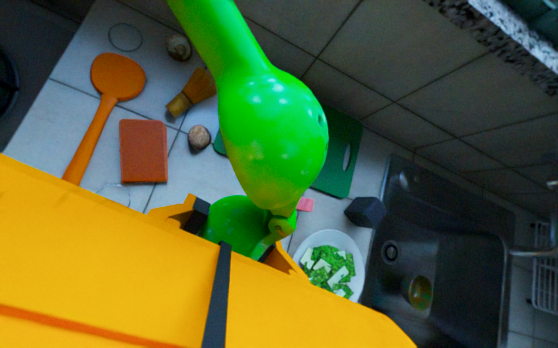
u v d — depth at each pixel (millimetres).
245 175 67
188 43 396
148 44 402
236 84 66
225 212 116
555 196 415
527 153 457
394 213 741
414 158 572
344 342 72
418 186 562
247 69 66
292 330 64
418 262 767
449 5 242
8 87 355
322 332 70
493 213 640
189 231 111
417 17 278
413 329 610
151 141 361
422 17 276
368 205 432
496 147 470
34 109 339
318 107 74
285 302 72
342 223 484
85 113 359
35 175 58
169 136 395
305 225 456
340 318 83
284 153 65
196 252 68
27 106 371
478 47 289
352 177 493
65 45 398
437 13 267
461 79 342
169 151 392
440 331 679
